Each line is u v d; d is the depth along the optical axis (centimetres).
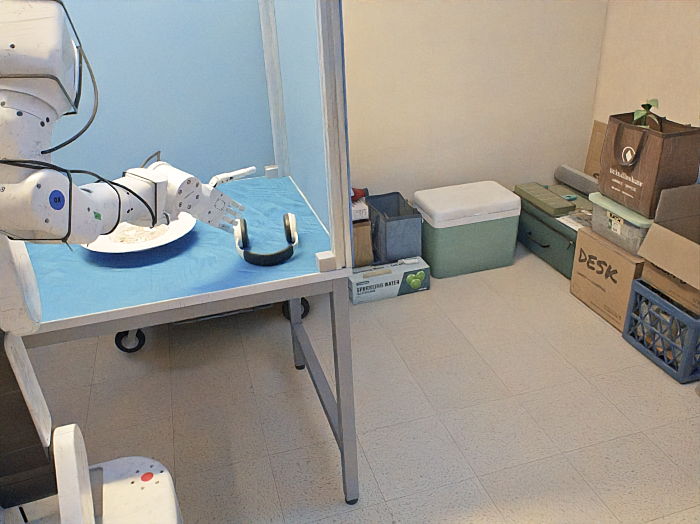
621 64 308.2
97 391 236.6
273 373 241.7
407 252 298.9
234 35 187.5
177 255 156.0
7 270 99.3
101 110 185.6
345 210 138.7
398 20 284.3
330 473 193.7
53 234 90.8
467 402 221.0
